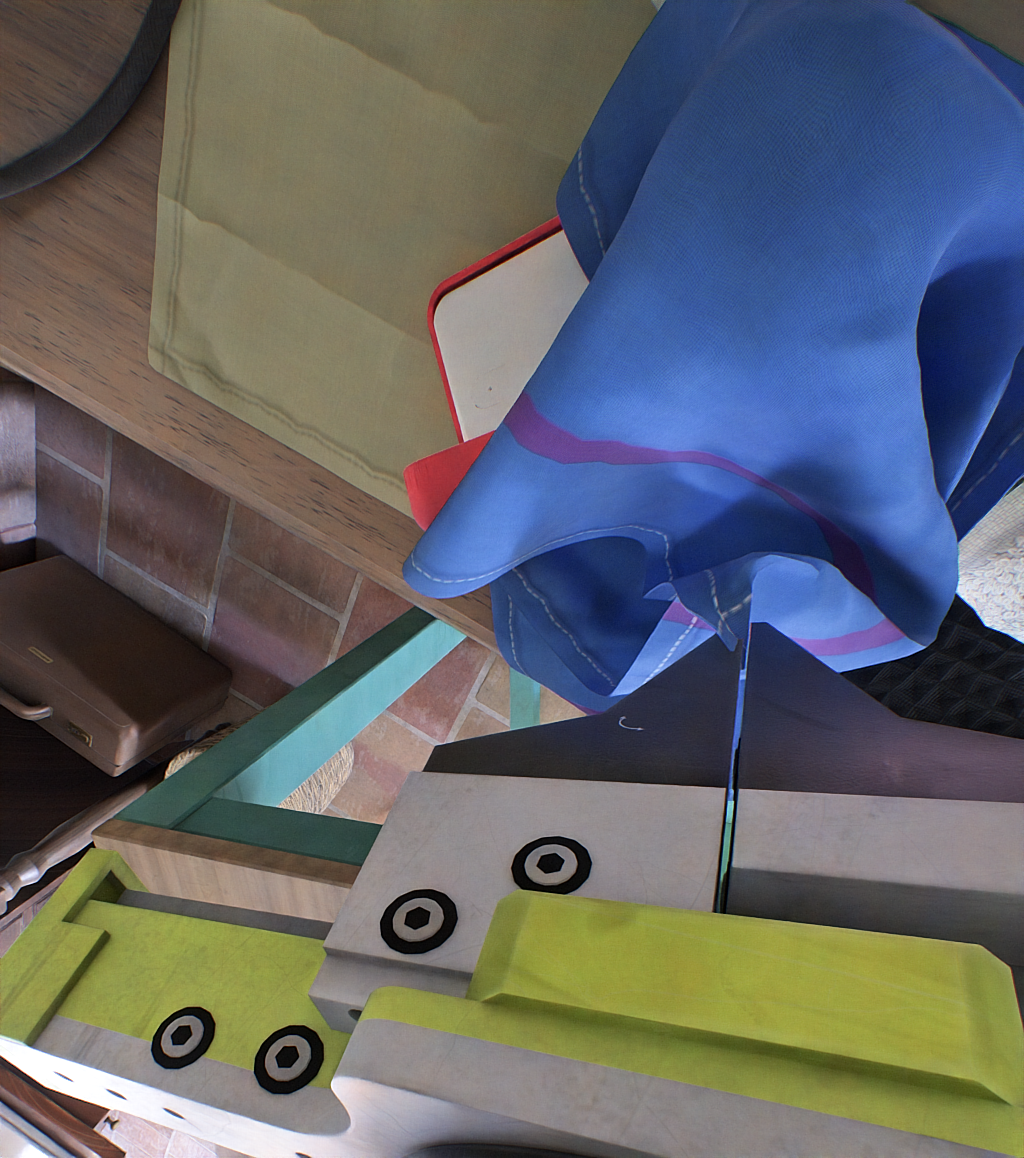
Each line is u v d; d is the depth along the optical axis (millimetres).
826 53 87
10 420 1209
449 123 182
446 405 218
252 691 1376
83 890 106
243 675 1364
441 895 74
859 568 162
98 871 109
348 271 209
